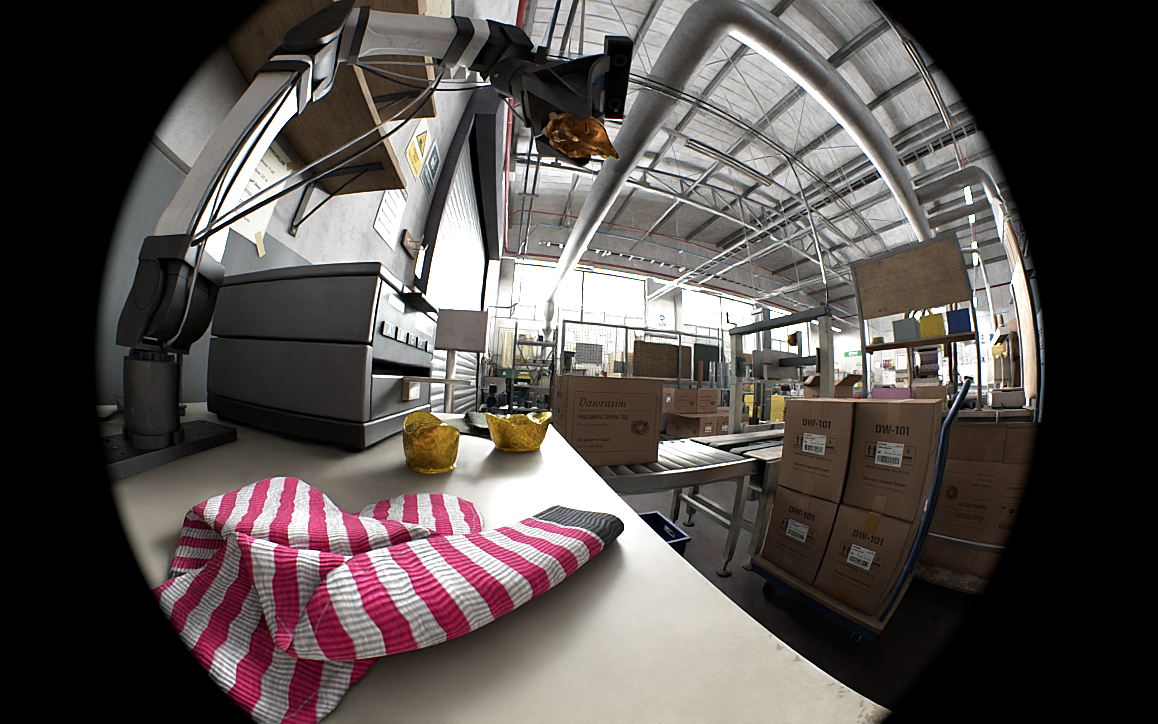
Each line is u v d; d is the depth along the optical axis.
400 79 0.390
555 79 0.172
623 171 2.224
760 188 5.552
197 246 0.054
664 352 4.999
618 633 0.058
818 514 0.641
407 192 0.968
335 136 0.308
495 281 6.428
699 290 8.989
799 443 0.795
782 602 0.675
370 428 0.213
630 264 8.446
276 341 0.180
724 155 2.600
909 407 0.388
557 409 1.196
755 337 4.099
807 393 1.684
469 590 0.060
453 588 0.058
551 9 1.616
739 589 0.853
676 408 3.606
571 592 0.079
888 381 7.010
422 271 1.290
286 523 0.057
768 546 0.819
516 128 3.914
